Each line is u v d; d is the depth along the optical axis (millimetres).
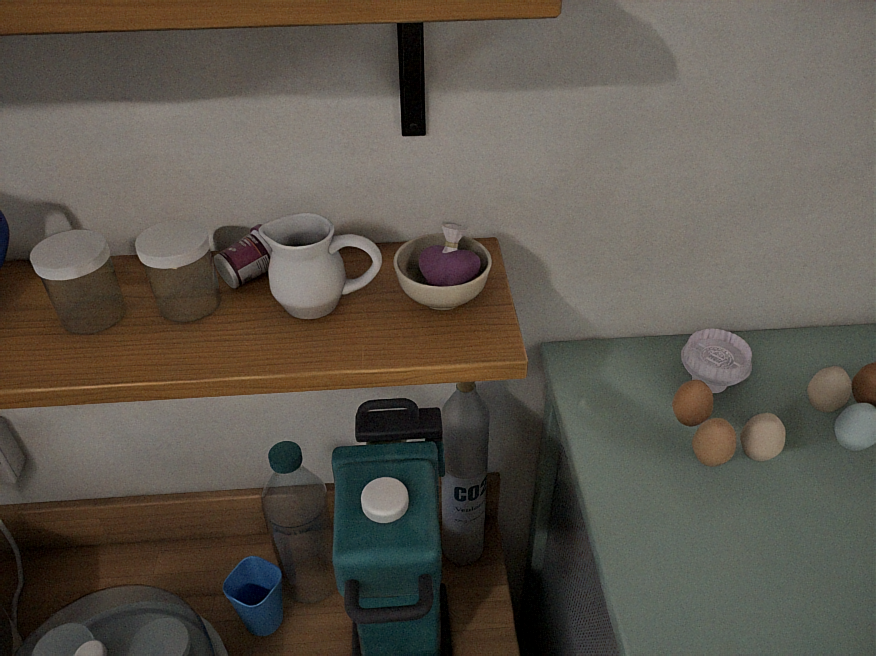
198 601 1030
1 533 1064
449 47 690
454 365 663
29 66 671
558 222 822
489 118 738
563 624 1070
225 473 1049
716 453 706
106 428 973
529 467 1093
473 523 1006
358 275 767
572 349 915
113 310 725
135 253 806
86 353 676
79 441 985
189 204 773
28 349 681
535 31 686
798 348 914
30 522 1054
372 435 738
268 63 686
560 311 905
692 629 635
